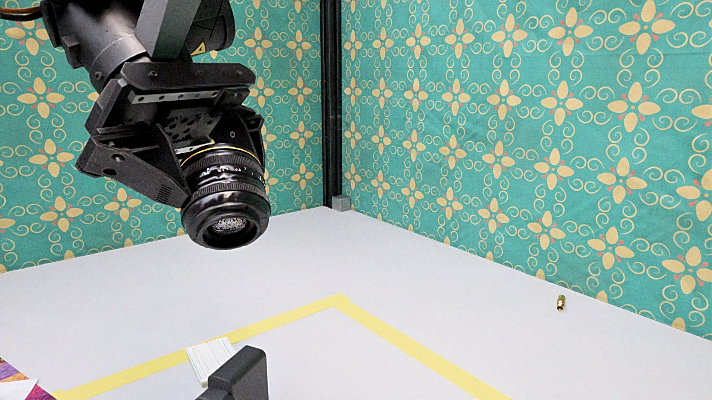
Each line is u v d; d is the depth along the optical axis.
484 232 0.940
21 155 0.854
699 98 0.625
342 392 0.552
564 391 0.555
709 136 0.624
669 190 0.671
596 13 0.708
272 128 1.163
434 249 0.997
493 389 0.558
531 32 0.793
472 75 0.900
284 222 1.170
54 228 0.912
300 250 0.988
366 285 0.828
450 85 0.945
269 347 0.641
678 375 0.586
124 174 0.288
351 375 0.583
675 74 0.642
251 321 0.707
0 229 0.858
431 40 0.964
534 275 0.867
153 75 0.283
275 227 1.132
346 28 1.167
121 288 0.813
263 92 1.128
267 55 1.114
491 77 0.868
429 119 1.004
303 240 1.046
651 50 0.660
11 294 0.789
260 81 1.117
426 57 0.982
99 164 0.280
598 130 0.734
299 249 0.993
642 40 0.666
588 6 0.715
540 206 0.834
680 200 0.663
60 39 0.349
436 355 0.624
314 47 1.189
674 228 0.674
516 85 0.831
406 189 1.096
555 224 0.817
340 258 0.947
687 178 0.651
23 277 0.854
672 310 0.695
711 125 0.620
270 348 0.639
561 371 0.593
